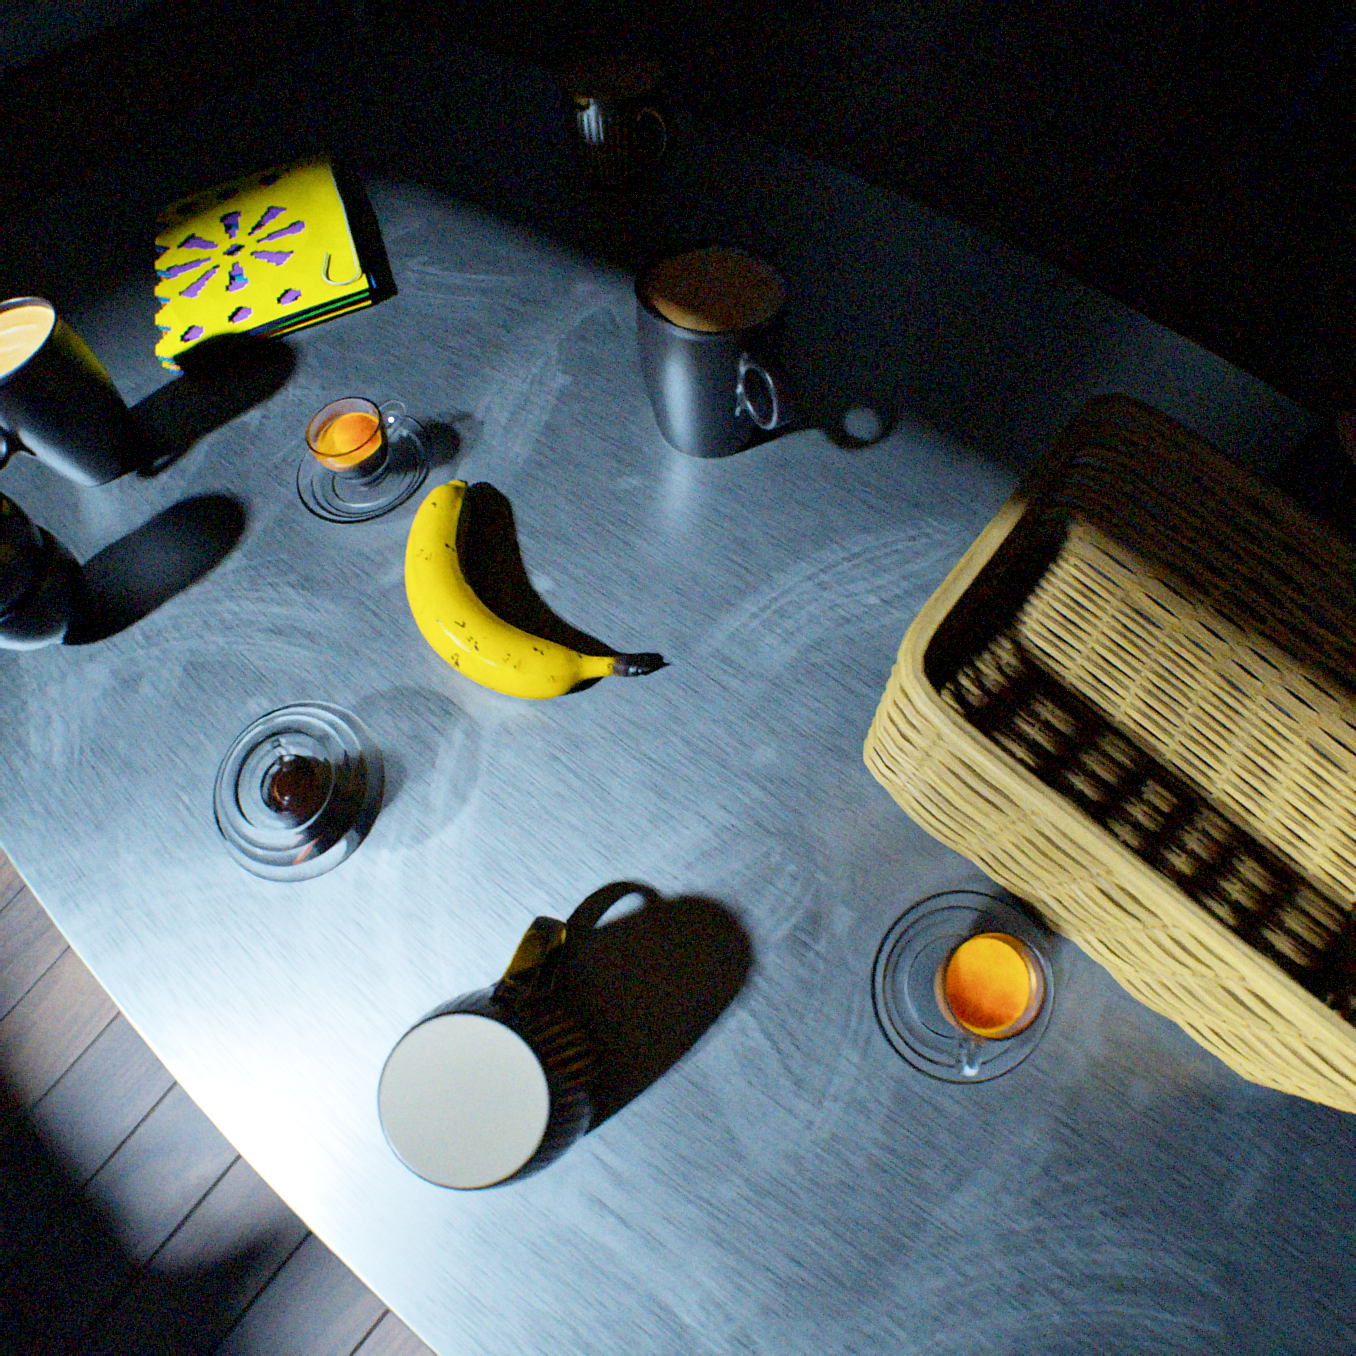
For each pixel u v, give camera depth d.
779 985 0.332
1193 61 1.239
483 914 0.346
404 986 0.331
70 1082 0.515
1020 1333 0.264
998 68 1.189
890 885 0.350
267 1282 0.461
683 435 0.434
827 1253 0.281
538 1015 0.269
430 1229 0.285
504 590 0.419
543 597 0.417
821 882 0.351
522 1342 0.266
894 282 0.532
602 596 0.417
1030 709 0.380
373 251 0.556
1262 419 0.482
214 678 0.397
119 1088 0.515
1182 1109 0.300
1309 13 1.312
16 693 0.394
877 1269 0.277
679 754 0.379
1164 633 0.399
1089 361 0.501
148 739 0.382
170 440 0.475
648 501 0.444
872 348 0.500
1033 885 0.315
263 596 0.420
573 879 0.353
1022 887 0.322
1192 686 0.386
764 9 1.283
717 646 0.404
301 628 0.410
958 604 0.305
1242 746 0.369
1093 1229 0.280
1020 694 0.385
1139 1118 0.299
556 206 0.576
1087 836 0.241
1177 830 0.351
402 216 0.577
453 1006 0.254
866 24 1.258
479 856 0.357
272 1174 0.292
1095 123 1.111
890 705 0.295
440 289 0.532
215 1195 0.484
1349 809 0.353
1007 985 0.293
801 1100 0.310
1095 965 0.330
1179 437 0.322
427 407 0.479
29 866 0.350
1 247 0.591
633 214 0.569
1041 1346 0.261
